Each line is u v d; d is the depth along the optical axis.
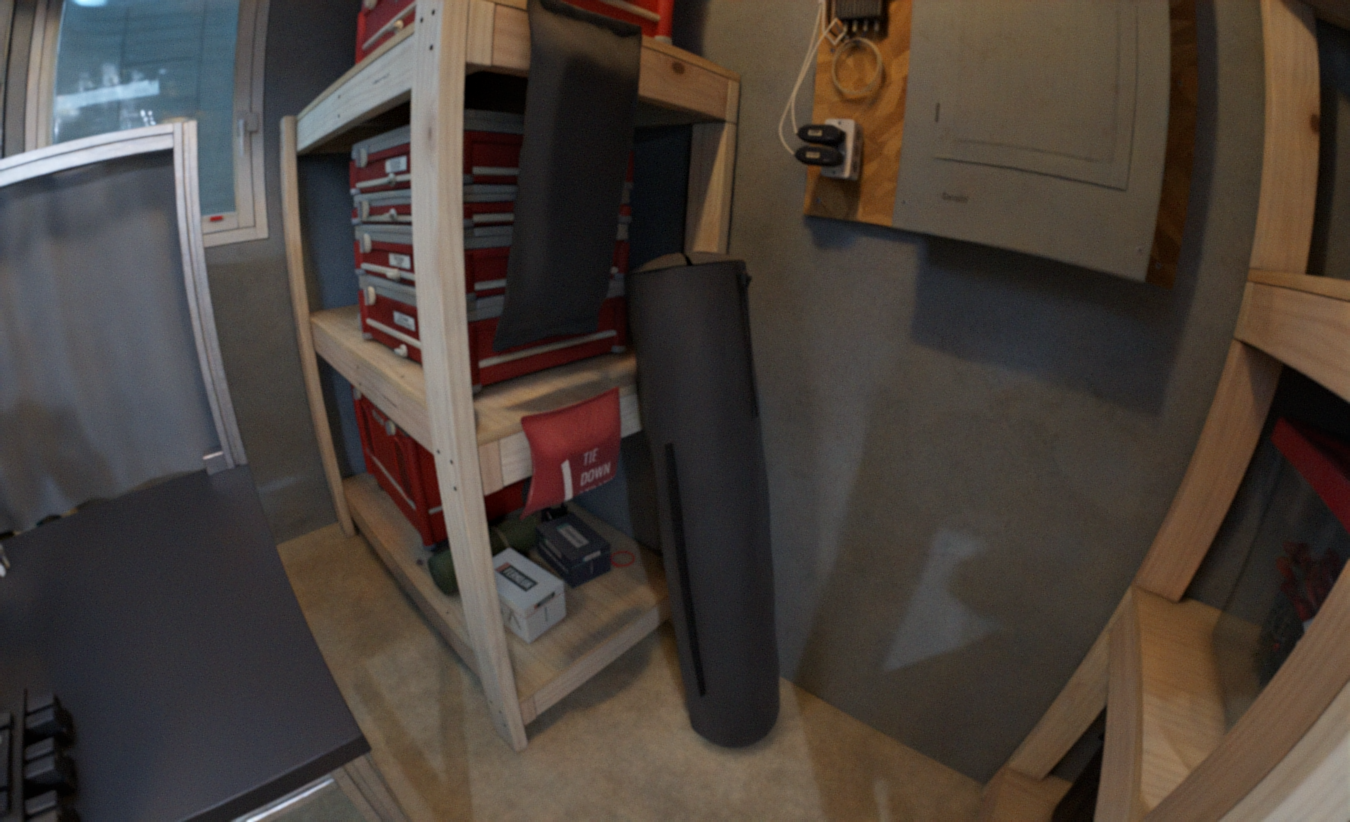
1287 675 0.188
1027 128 0.554
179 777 0.266
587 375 1.005
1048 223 0.580
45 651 0.299
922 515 0.942
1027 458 0.780
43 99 0.576
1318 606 0.304
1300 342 0.294
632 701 1.221
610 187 0.712
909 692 1.051
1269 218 0.386
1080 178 0.530
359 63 0.752
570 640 1.162
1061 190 0.554
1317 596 0.307
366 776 0.395
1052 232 0.580
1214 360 0.528
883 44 0.721
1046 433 0.748
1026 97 0.539
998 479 0.824
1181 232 0.510
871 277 0.892
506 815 0.894
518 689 1.012
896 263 0.853
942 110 0.625
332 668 1.170
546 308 0.736
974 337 0.796
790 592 1.218
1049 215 0.576
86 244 0.480
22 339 0.420
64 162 0.375
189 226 0.583
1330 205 0.317
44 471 0.481
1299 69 0.264
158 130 0.482
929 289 0.826
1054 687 0.808
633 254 1.262
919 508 0.943
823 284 0.959
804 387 1.050
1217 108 0.413
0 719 0.166
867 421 0.975
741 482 0.895
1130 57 0.421
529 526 1.427
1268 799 0.137
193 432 0.700
